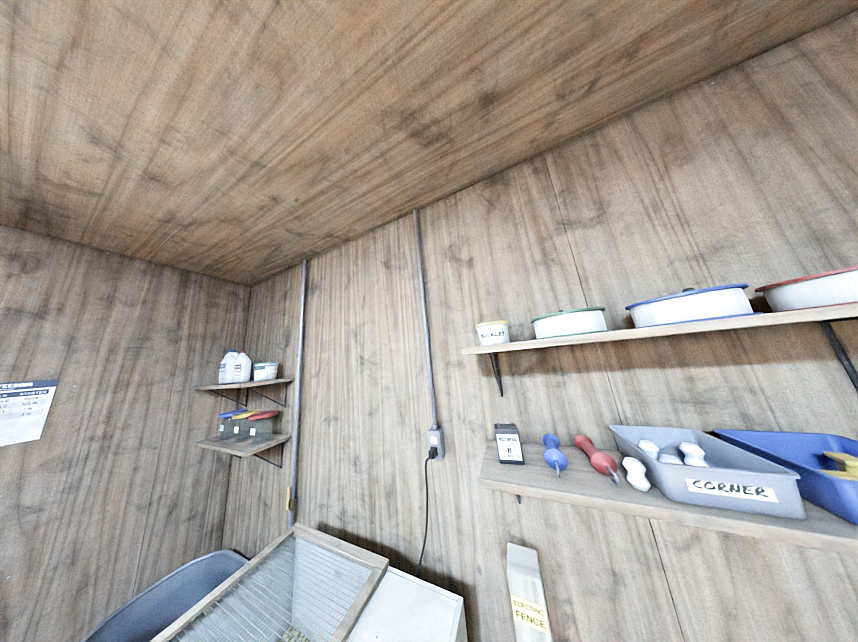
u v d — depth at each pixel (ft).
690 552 1.559
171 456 3.831
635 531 1.703
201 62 1.560
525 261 2.457
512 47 1.644
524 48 1.656
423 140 2.279
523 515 2.057
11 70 1.508
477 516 2.237
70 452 2.992
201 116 1.880
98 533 3.079
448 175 2.753
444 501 2.415
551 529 1.943
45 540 2.744
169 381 3.963
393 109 1.971
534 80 1.861
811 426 1.418
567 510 1.914
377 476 2.868
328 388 3.591
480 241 2.763
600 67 1.818
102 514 3.132
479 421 2.389
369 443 3.019
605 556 1.756
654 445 1.522
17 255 2.890
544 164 2.549
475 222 2.844
